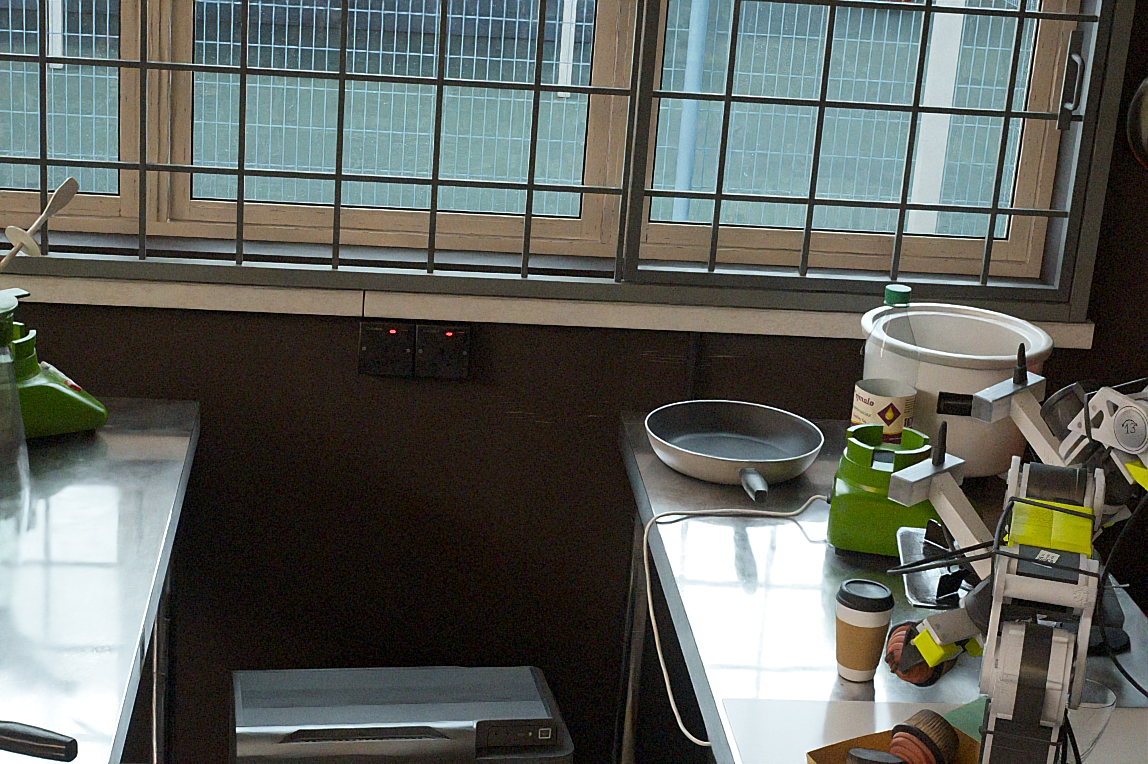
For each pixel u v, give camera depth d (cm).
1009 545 169.7
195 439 304.0
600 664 347.6
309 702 308.1
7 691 219.0
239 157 310.9
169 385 325.3
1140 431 192.8
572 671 347.5
